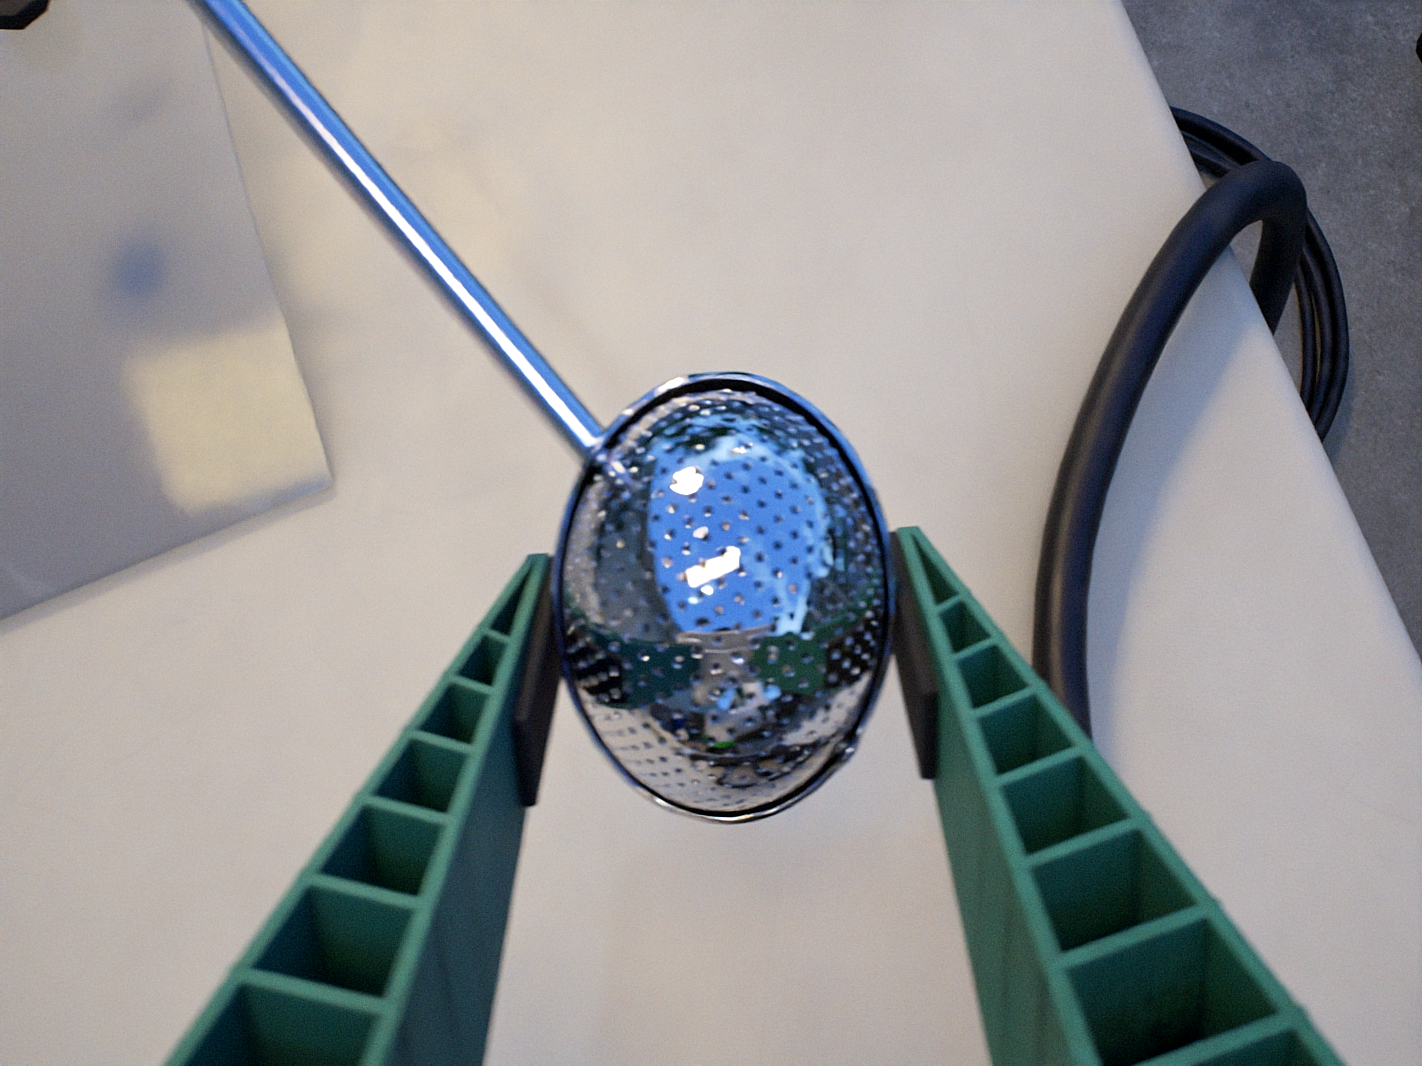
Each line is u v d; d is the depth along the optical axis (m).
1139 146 0.304
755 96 0.315
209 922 0.249
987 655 0.122
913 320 0.290
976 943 0.107
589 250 0.301
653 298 0.296
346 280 0.301
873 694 0.138
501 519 0.277
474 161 0.312
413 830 0.104
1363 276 1.147
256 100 0.321
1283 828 0.246
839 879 0.246
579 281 0.298
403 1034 0.083
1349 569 0.264
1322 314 1.111
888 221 0.300
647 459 0.127
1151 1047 0.088
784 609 0.121
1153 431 0.277
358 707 0.263
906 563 0.142
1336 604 0.262
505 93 0.319
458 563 0.273
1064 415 0.280
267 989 0.086
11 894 0.252
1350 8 1.256
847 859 0.247
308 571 0.274
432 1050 0.090
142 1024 0.242
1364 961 0.237
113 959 0.247
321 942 0.098
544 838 0.251
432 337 0.294
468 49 0.324
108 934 0.249
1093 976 0.083
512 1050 0.237
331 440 0.286
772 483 0.123
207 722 0.263
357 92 0.321
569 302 0.296
